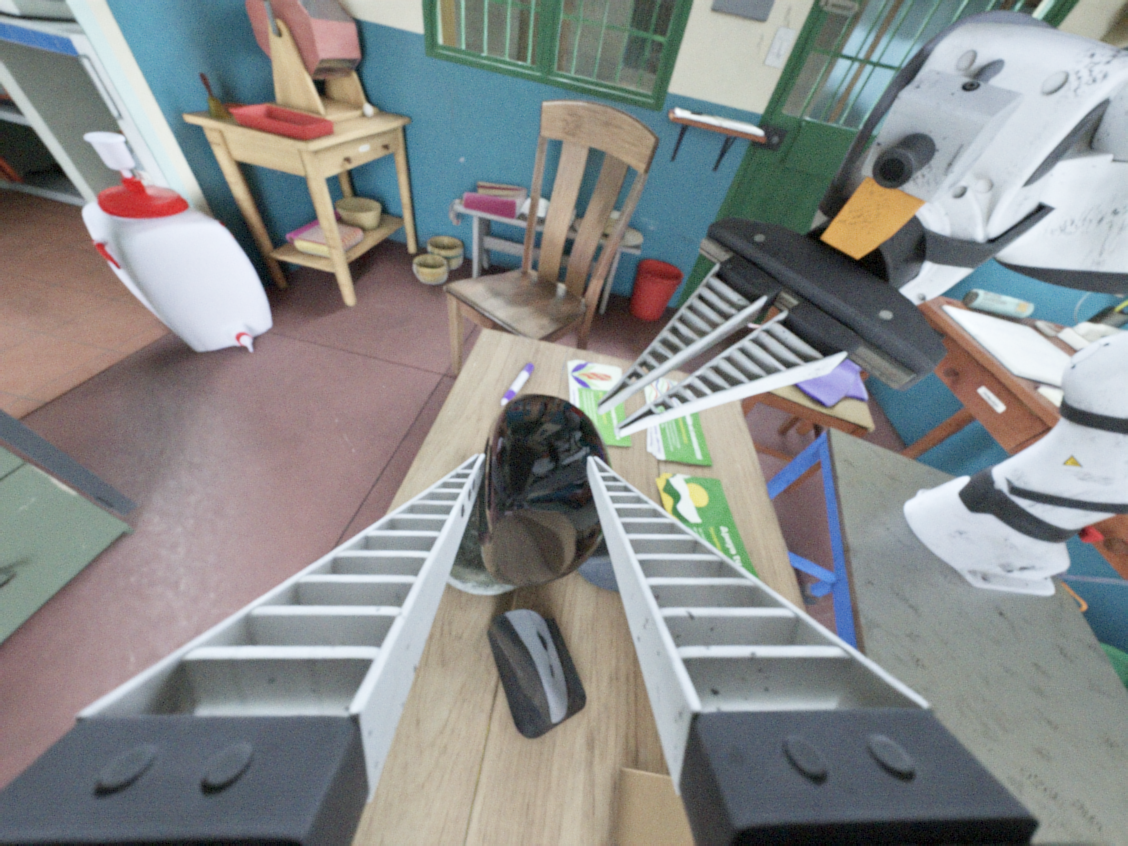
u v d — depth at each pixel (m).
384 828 0.282
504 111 1.932
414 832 0.283
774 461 1.657
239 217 1.709
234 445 1.278
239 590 0.985
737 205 2.056
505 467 0.139
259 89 1.658
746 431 0.671
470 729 0.329
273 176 1.828
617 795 0.315
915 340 0.168
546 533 0.154
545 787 0.312
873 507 0.661
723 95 1.737
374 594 0.076
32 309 1.563
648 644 0.071
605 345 2.083
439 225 2.429
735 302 0.205
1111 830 0.395
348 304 1.946
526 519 0.141
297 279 2.038
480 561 0.426
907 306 0.177
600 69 6.217
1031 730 0.450
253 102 1.645
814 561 1.334
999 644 0.520
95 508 0.915
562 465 0.152
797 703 0.064
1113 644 1.103
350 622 0.067
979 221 0.174
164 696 0.055
